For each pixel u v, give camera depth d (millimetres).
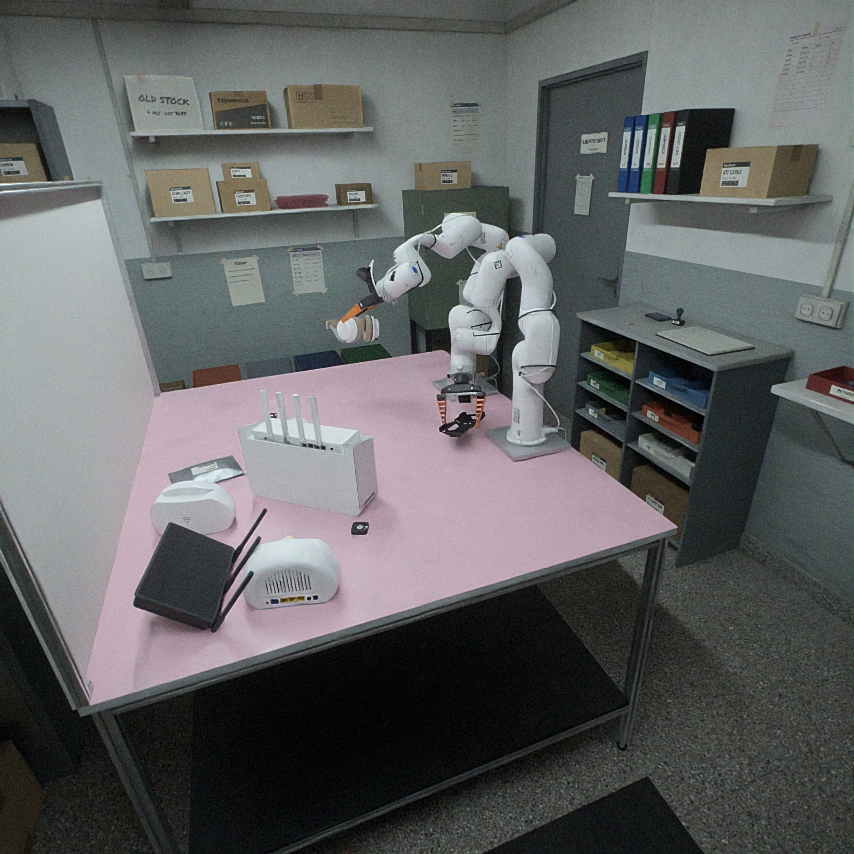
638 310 2677
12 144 2629
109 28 2810
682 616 2114
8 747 1457
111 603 1124
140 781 1025
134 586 1168
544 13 3043
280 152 3306
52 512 959
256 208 3147
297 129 3055
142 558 1253
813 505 2100
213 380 3671
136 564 1234
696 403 2129
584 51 2844
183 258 3349
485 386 2091
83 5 2714
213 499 1286
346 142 3412
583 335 2728
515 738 1459
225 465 1590
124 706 948
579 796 1531
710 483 2209
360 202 3356
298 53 3139
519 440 1655
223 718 1545
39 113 2583
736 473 2244
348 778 1380
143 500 1477
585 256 3244
